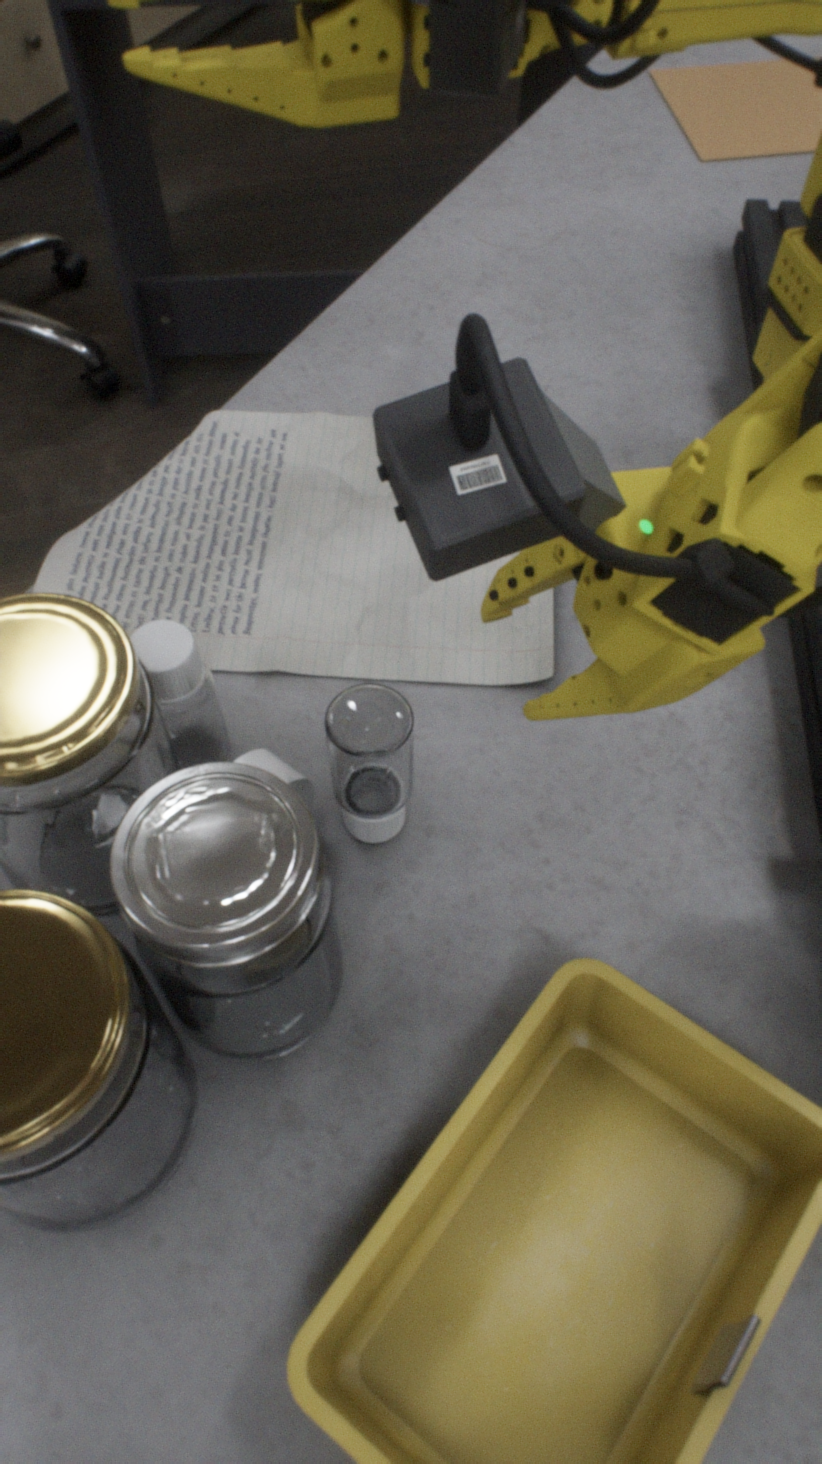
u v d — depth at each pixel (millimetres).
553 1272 406
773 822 519
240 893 356
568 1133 435
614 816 521
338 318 741
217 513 634
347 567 610
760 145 865
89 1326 400
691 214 813
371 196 2270
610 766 537
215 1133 439
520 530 264
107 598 597
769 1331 399
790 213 742
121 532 625
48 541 1712
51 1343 397
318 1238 417
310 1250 414
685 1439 339
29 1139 305
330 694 562
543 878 503
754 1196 421
